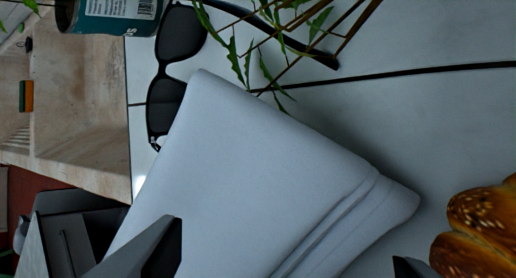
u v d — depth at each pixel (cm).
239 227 26.9
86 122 129.2
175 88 41.4
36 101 125.7
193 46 40.9
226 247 27.6
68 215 120.8
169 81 41.0
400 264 9.0
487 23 21.2
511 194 19.0
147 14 46.9
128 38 56.2
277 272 26.9
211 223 28.2
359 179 23.0
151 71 50.2
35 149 122.8
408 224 23.8
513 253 18.5
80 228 118.5
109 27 46.4
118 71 114.9
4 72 185.4
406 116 23.9
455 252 19.8
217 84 26.8
